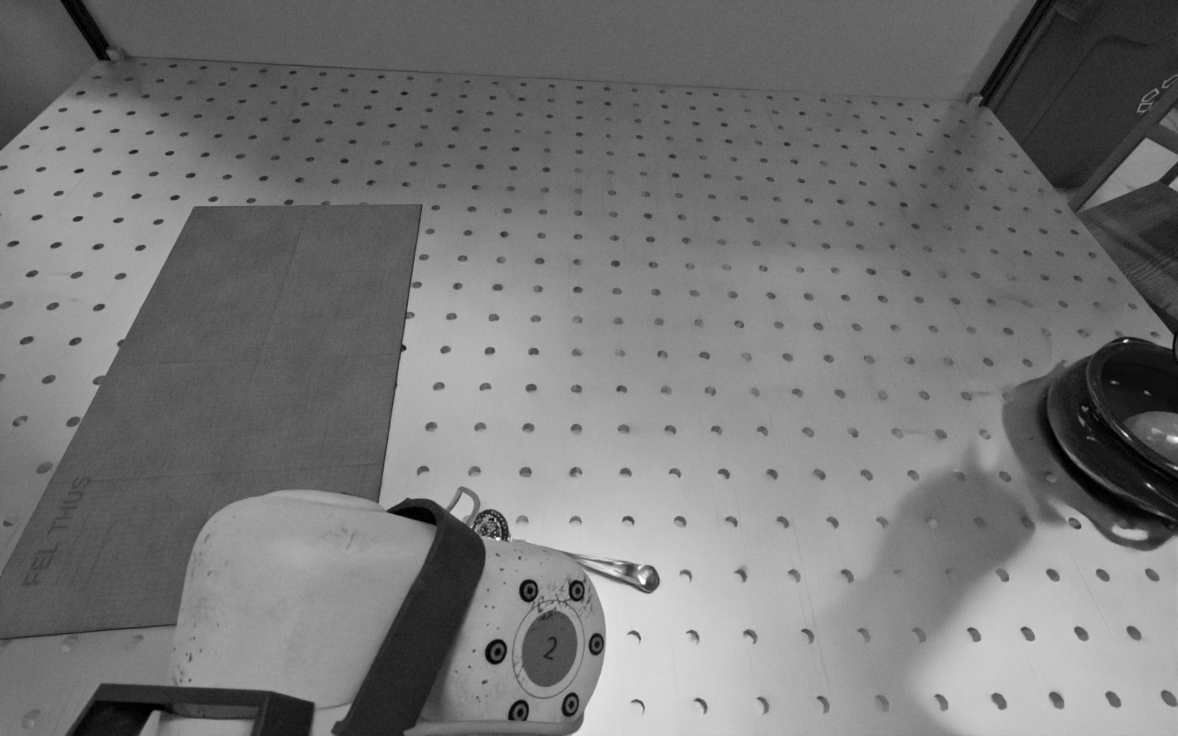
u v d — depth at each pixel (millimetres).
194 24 933
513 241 753
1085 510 568
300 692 154
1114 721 456
